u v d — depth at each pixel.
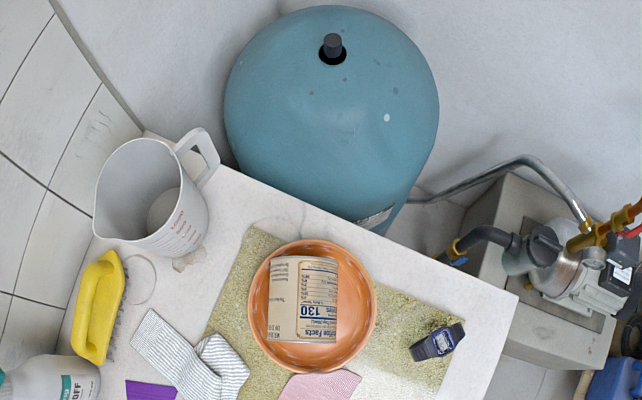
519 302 0.967
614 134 0.700
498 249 1.013
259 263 0.528
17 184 0.343
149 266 0.531
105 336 0.464
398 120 0.612
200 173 0.571
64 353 0.485
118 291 0.484
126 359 0.489
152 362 0.485
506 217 1.039
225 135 0.922
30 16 0.271
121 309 0.511
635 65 0.502
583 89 0.663
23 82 0.303
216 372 0.472
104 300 0.480
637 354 1.044
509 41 0.683
